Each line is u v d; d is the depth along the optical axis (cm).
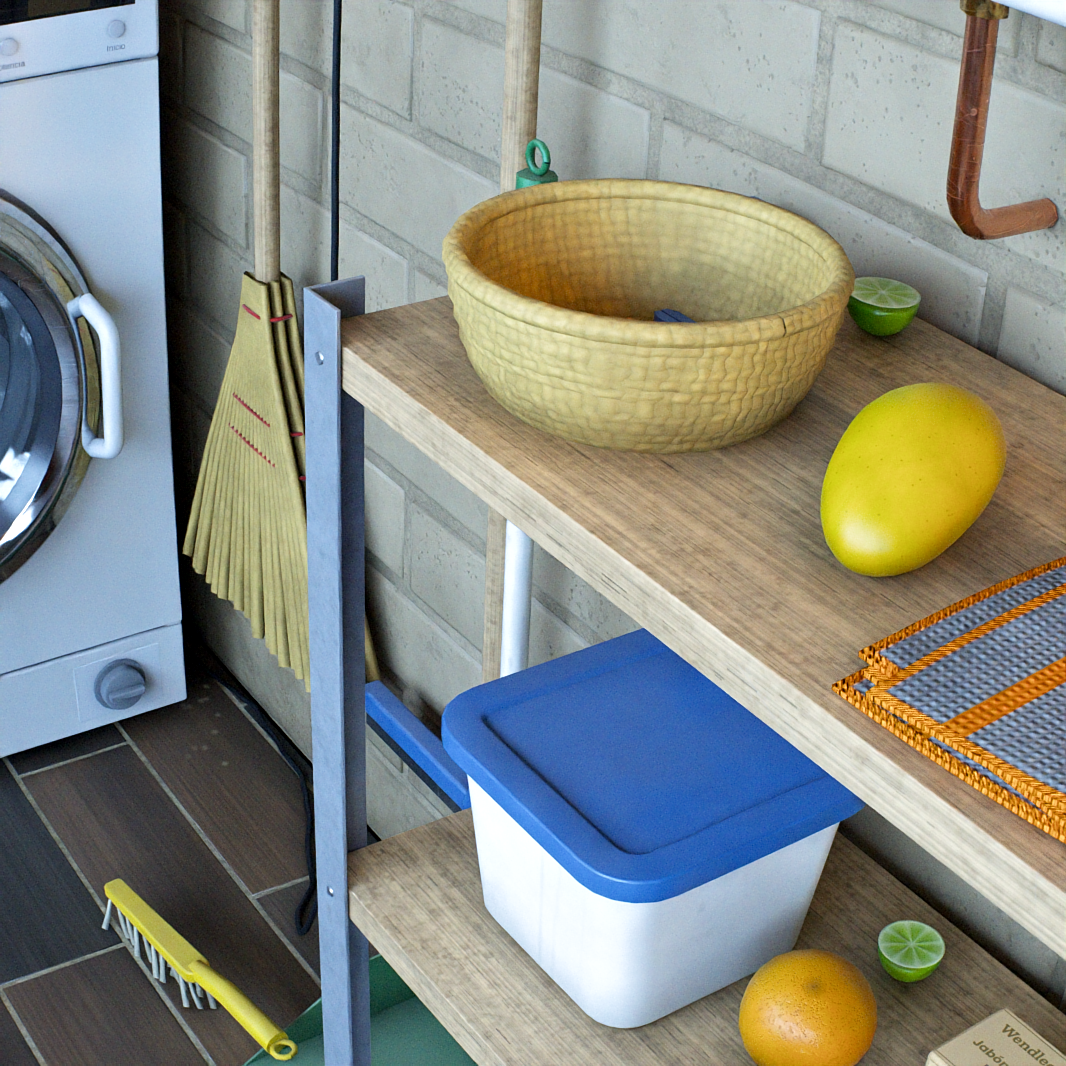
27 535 172.3
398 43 141.3
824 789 97.4
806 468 82.6
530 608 130.9
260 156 153.3
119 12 158.8
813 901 109.7
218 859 178.7
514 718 102.4
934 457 73.6
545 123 127.2
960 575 75.1
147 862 177.4
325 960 114.5
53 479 171.7
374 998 160.0
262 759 193.0
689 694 105.1
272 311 159.8
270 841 181.5
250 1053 155.9
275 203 155.8
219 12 167.3
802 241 89.9
